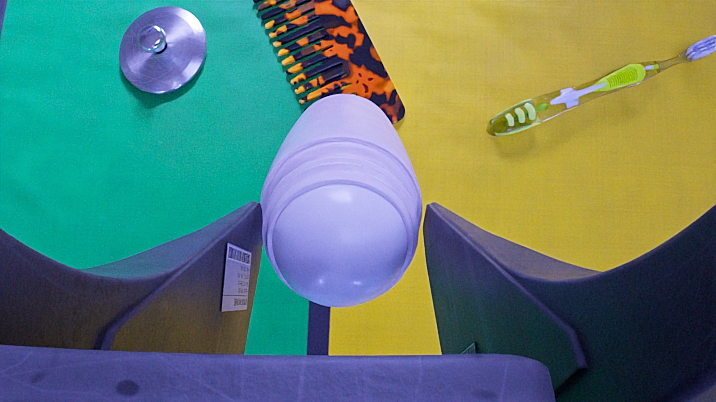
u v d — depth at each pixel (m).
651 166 0.344
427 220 0.144
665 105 0.349
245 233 0.124
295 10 0.365
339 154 0.138
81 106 0.368
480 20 0.362
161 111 0.364
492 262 0.088
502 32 0.360
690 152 0.344
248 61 0.366
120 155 0.362
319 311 0.342
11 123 0.369
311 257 0.118
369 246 0.118
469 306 0.102
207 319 0.095
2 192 0.363
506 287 0.080
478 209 0.346
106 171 0.361
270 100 0.362
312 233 0.118
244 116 0.361
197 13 0.372
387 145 0.143
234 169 0.357
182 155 0.360
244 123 0.360
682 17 0.356
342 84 0.356
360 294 0.123
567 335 0.059
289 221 0.122
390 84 0.355
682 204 0.340
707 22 0.355
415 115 0.356
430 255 0.139
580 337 0.058
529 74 0.356
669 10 0.357
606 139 0.348
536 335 0.069
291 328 0.341
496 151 0.350
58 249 0.355
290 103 0.361
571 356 0.058
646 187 0.342
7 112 0.370
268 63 0.365
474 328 0.099
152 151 0.361
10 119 0.369
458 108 0.355
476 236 0.104
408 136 0.354
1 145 0.367
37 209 0.360
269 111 0.361
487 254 0.093
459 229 0.112
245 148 0.358
